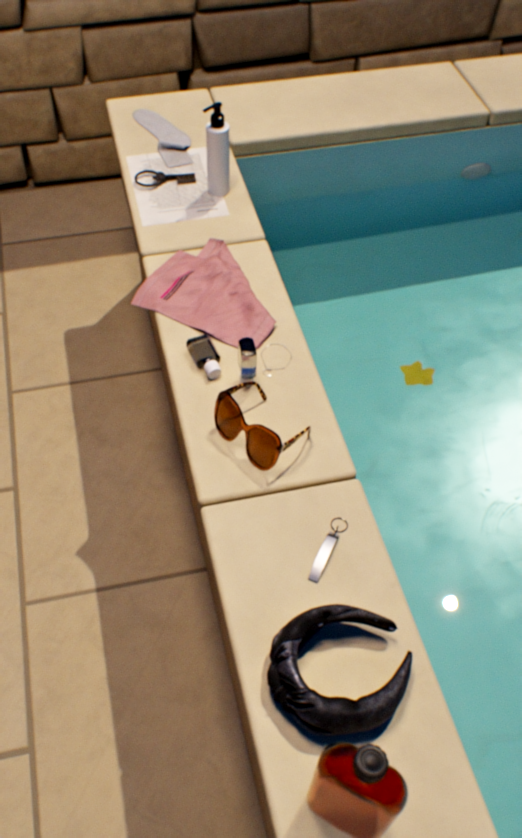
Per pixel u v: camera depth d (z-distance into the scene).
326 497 1.149
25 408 1.932
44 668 1.528
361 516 1.129
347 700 0.913
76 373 2.002
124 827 1.356
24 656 1.545
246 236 1.516
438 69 1.912
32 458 1.839
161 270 1.450
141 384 1.981
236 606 1.043
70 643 1.560
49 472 1.814
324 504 1.142
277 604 1.045
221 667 1.531
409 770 0.917
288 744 0.934
